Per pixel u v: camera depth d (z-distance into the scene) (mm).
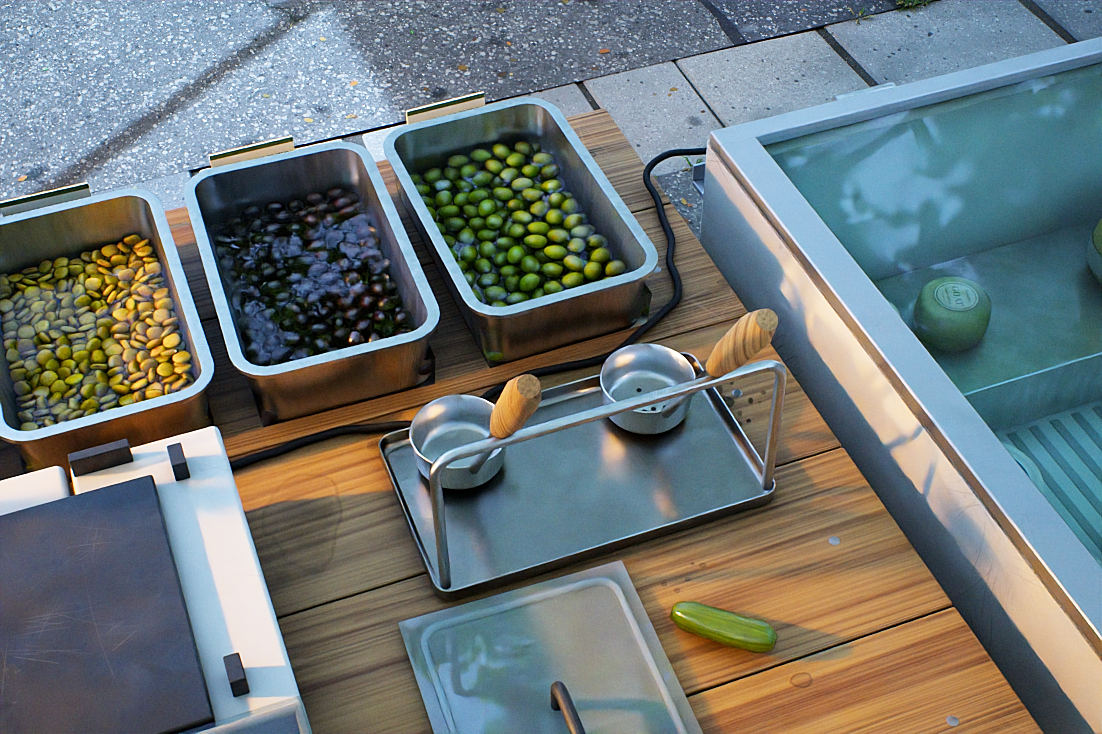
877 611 1027
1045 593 991
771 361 997
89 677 882
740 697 980
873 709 972
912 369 1112
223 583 943
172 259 1201
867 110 1348
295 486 1115
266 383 1126
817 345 1229
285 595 1044
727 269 1371
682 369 1155
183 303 1163
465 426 1141
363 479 1119
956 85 1369
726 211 1337
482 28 3136
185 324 1171
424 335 1134
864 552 1063
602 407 968
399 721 972
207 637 914
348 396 1163
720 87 2975
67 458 1101
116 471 1011
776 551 1065
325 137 2875
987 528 1041
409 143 1326
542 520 1086
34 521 967
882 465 1173
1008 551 1022
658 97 2953
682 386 980
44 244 1262
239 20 3174
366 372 1150
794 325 1262
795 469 1119
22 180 2793
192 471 1010
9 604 920
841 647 1006
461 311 1236
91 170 2813
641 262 1212
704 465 1120
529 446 1137
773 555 1062
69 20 3185
